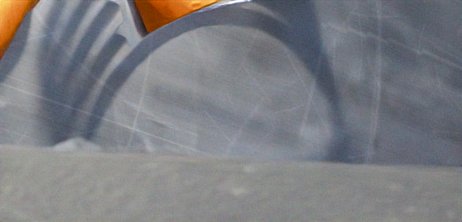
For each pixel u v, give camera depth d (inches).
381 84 19.29
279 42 18.28
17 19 14.65
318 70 18.64
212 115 17.64
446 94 20.01
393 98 19.41
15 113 16.04
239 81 17.89
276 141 18.22
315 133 18.59
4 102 15.96
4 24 14.20
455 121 20.11
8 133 15.98
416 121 19.66
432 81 19.85
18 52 16.08
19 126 16.07
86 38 16.61
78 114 16.53
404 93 19.53
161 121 17.20
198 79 17.53
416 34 19.69
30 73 16.16
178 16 13.77
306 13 18.55
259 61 18.08
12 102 16.02
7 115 15.98
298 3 18.47
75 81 16.51
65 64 16.44
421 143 19.70
